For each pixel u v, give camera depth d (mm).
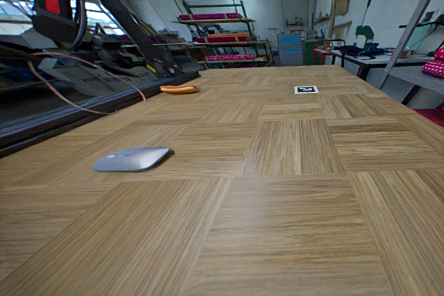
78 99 2284
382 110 343
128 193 173
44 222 148
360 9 1625
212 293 102
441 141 238
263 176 188
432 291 100
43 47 1749
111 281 109
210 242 128
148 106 413
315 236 130
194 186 179
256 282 106
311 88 509
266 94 470
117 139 273
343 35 2228
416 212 144
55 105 2081
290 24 6532
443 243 122
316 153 223
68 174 202
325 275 108
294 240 128
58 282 110
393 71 519
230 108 382
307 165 202
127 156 204
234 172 196
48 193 177
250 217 145
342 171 191
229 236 132
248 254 120
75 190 179
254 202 159
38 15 348
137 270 114
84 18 373
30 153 245
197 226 140
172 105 413
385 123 292
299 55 3377
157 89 511
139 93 447
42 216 153
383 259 115
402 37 461
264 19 6362
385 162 202
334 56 1337
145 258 120
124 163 196
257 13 6171
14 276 113
